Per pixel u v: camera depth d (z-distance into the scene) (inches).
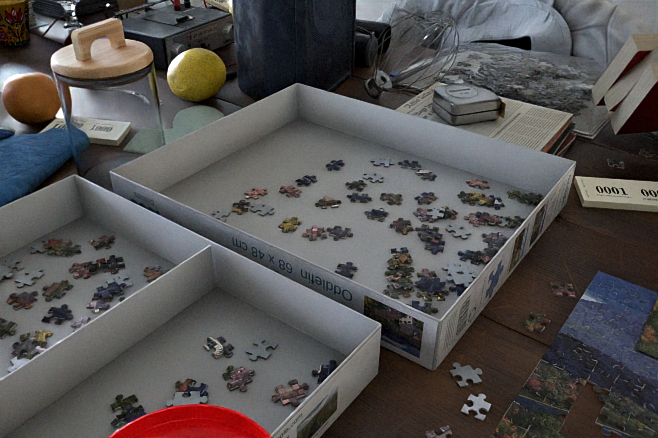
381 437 17.05
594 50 39.90
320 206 26.64
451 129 28.84
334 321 19.08
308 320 19.86
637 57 29.90
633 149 31.55
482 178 28.76
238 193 27.47
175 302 20.66
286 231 24.94
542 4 41.39
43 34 45.79
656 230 25.53
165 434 10.23
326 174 28.95
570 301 21.80
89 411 17.56
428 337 18.46
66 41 42.15
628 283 22.53
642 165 30.16
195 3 50.82
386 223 25.59
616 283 22.52
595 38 39.72
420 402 18.06
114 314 18.61
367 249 24.08
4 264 22.99
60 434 16.92
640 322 20.83
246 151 30.80
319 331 19.76
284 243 24.37
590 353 19.63
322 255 23.74
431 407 17.92
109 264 23.11
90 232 24.89
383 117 30.81
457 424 17.43
